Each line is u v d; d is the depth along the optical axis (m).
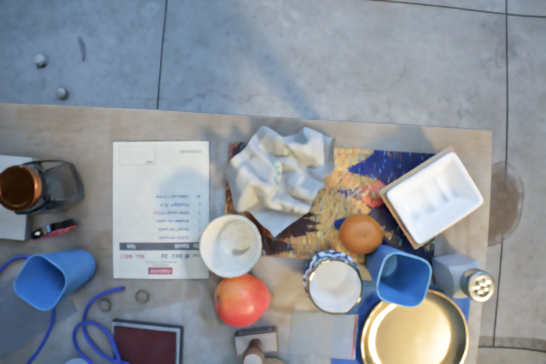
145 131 0.529
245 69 1.402
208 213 0.522
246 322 0.458
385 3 1.411
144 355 0.503
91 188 0.526
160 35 1.408
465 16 1.408
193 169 0.525
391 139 0.528
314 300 0.441
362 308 0.518
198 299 0.520
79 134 0.529
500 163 1.386
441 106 1.395
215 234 0.498
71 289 0.452
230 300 0.450
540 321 1.363
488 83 1.398
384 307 0.514
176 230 0.521
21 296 0.422
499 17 1.408
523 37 1.405
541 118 1.392
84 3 1.414
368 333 0.512
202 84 1.400
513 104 1.395
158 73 1.402
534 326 1.362
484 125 1.392
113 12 1.412
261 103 1.397
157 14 1.411
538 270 1.370
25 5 1.414
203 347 0.517
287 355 0.517
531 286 1.368
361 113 1.395
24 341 0.518
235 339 0.496
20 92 1.401
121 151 0.526
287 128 0.529
